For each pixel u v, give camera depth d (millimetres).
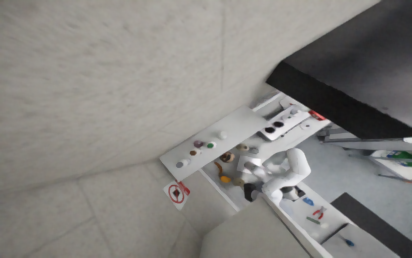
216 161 1069
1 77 70
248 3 117
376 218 1462
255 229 288
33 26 61
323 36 323
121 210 264
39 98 89
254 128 538
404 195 1511
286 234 234
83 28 71
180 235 324
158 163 552
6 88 75
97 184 272
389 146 1197
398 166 1420
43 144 128
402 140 984
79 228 194
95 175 286
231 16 119
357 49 298
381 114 248
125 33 84
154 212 322
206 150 530
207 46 135
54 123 114
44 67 76
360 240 710
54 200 199
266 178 696
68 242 174
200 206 516
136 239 240
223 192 855
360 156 1577
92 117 133
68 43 73
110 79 106
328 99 304
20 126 99
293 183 587
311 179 1681
